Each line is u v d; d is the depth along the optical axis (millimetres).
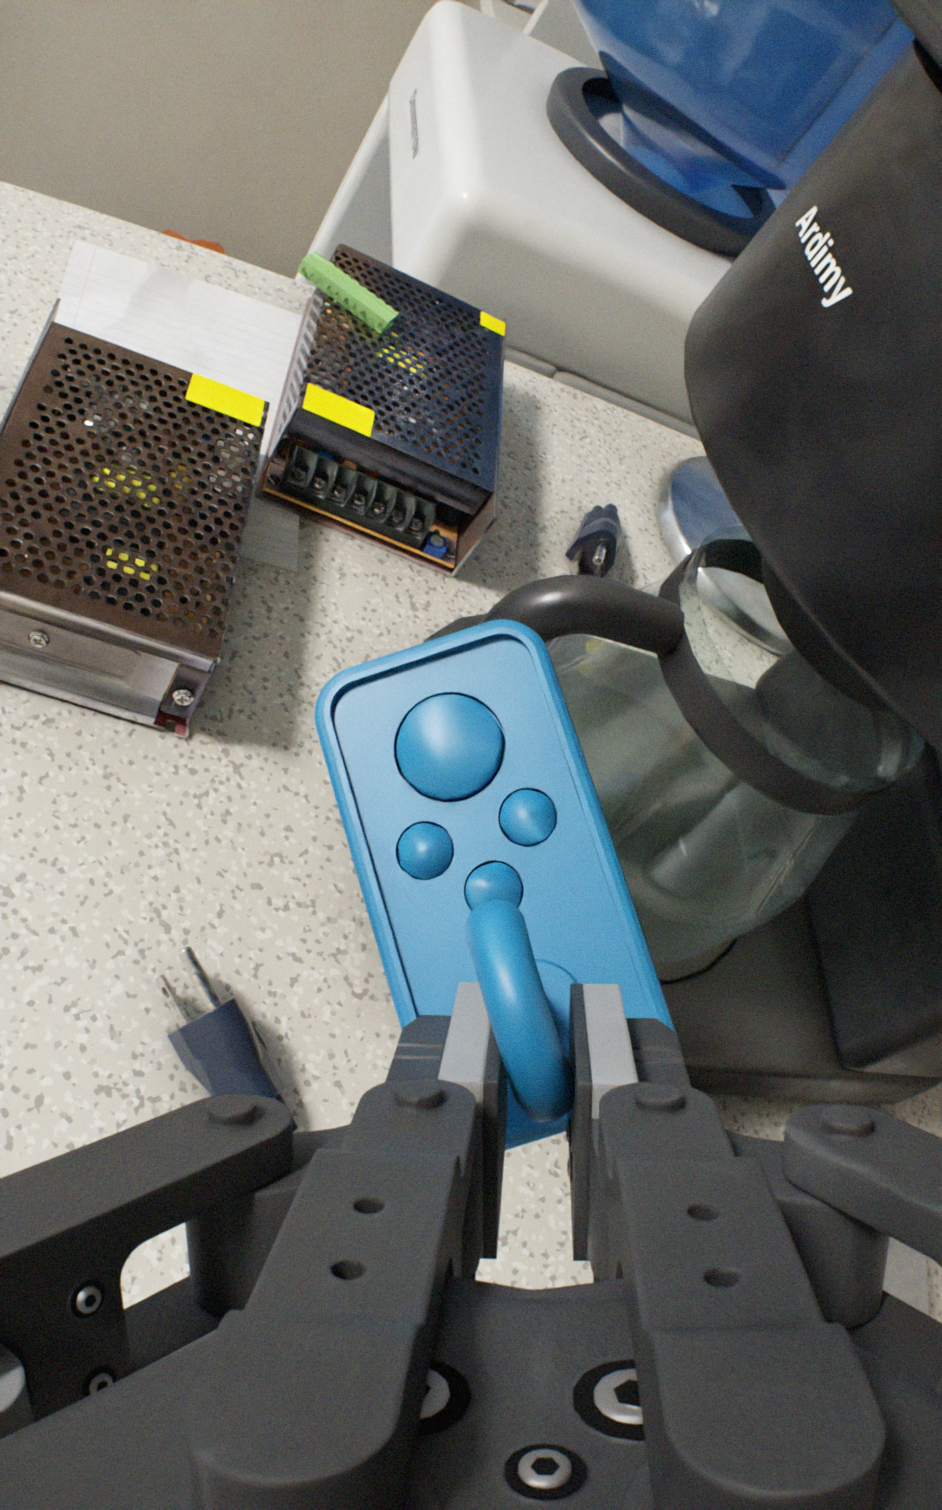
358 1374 60
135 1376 71
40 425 392
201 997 339
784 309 242
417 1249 78
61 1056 328
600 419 655
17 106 1617
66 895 355
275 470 490
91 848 368
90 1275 89
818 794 332
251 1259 105
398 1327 65
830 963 439
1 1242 85
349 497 485
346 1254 77
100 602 367
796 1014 434
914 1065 423
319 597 475
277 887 395
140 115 1660
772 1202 83
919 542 223
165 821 387
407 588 503
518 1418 68
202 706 418
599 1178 112
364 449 483
